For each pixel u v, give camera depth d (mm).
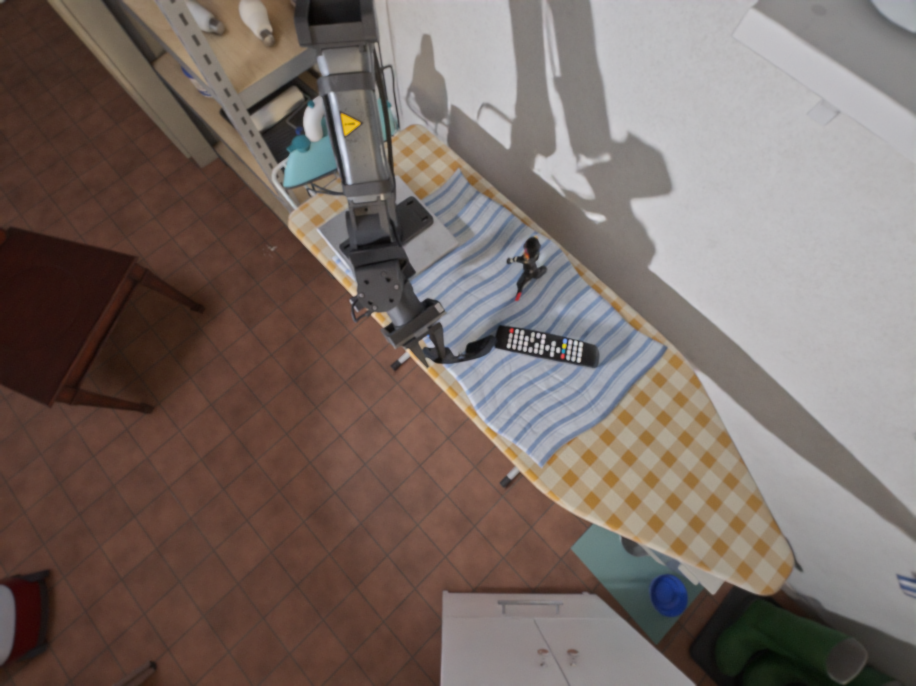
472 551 1446
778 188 533
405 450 1541
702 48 488
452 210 824
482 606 1209
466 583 1417
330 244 787
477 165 1043
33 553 1423
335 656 1351
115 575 1408
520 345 727
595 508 671
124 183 1855
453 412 1583
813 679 1183
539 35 645
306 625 1375
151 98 1524
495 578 1423
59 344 1192
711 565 649
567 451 696
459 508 1486
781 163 510
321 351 1644
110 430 1546
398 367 1617
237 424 1559
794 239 563
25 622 1267
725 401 939
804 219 535
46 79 2024
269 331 1665
